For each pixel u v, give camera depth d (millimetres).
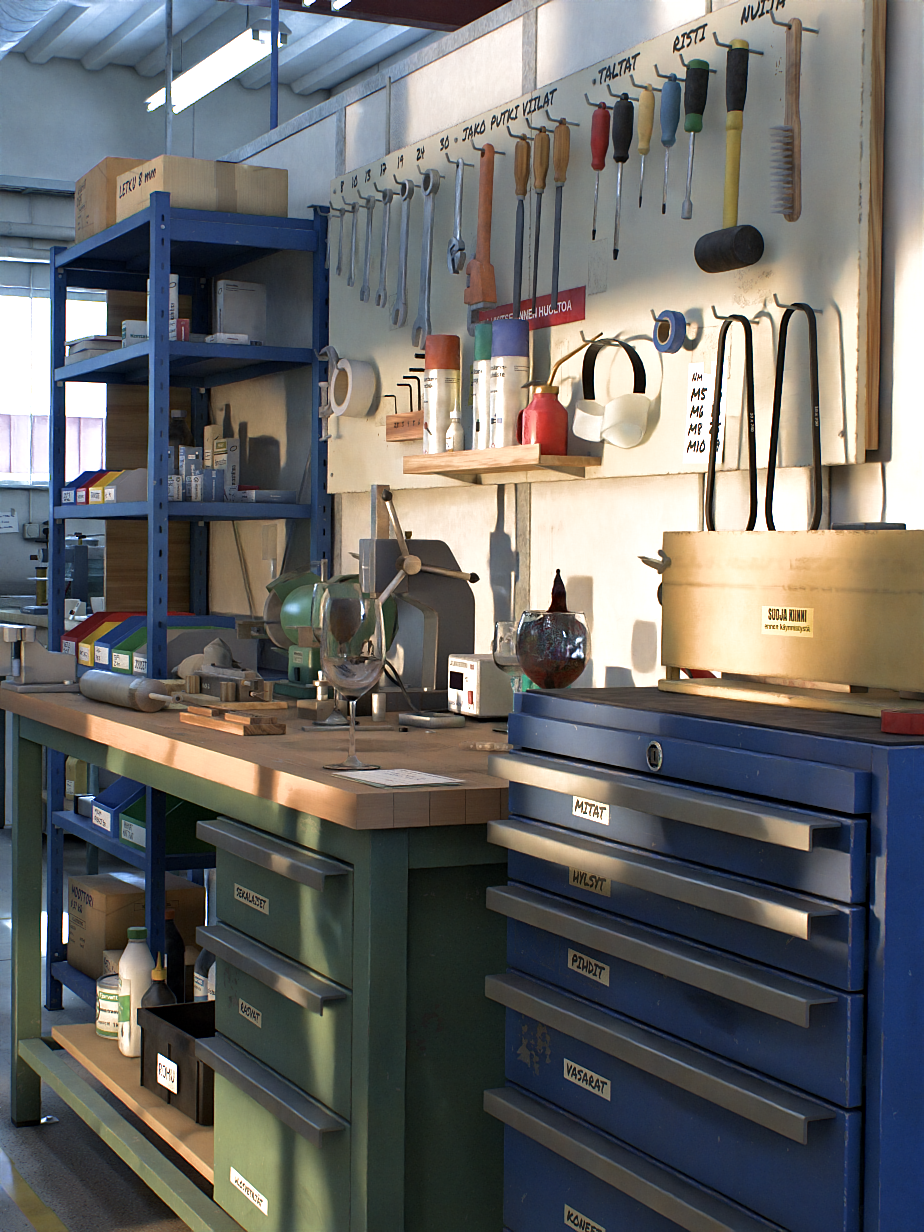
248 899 2719
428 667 3553
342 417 4194
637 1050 1970
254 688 3418
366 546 3496
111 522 5065
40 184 9676
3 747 8175
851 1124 1720
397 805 2310
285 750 2773
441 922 2434
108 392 5050
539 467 3290
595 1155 2047
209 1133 3271
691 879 1881
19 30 7310
